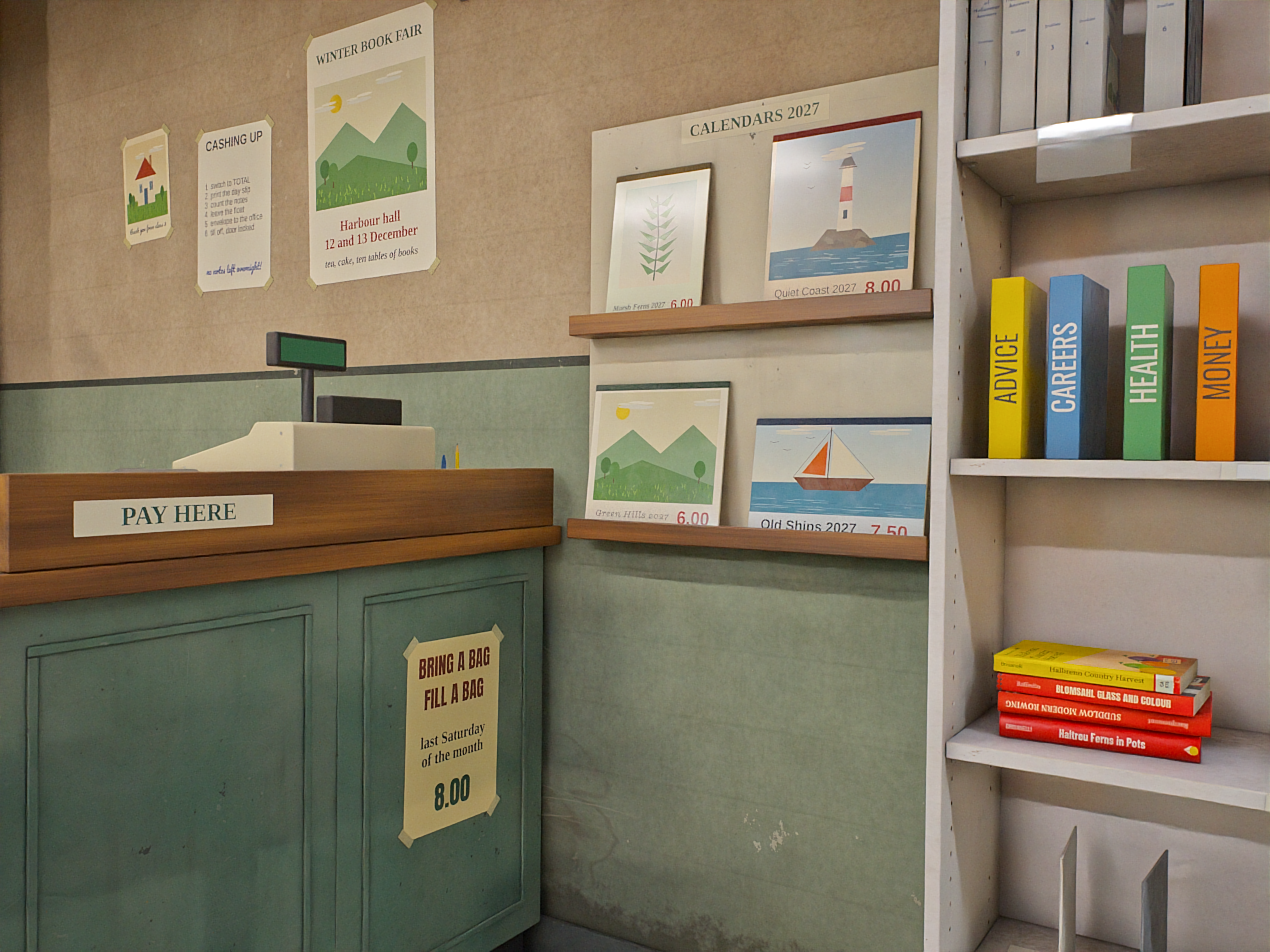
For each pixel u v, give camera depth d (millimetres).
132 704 1430
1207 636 1273
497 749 2078
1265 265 1235
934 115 1755
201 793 1523
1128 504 1317
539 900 2204
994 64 1179
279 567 1591
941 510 1170
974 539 1270
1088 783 1347
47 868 1340
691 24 2015
